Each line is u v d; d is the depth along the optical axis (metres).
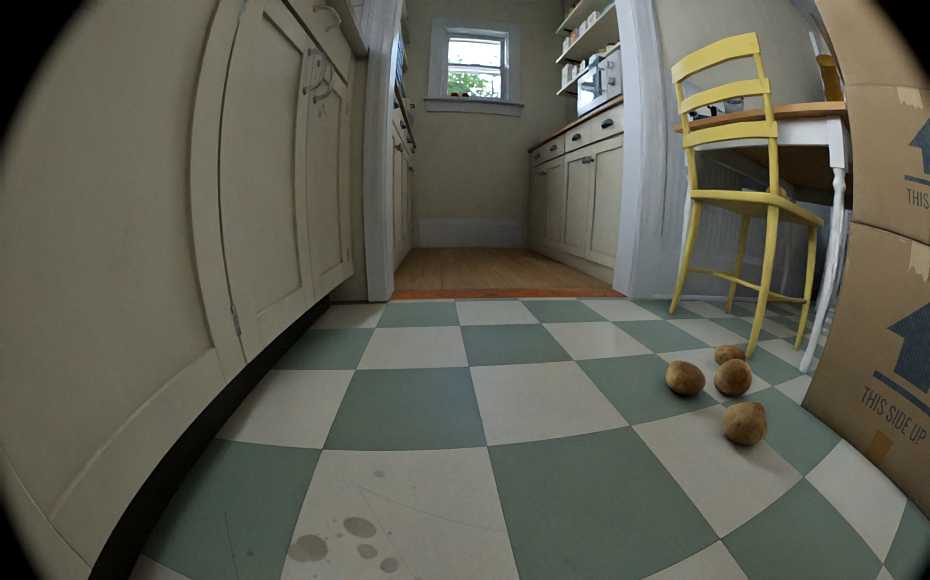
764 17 0.632
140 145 0.129
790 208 0.488
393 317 0.864
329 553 0.219
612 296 1.156
